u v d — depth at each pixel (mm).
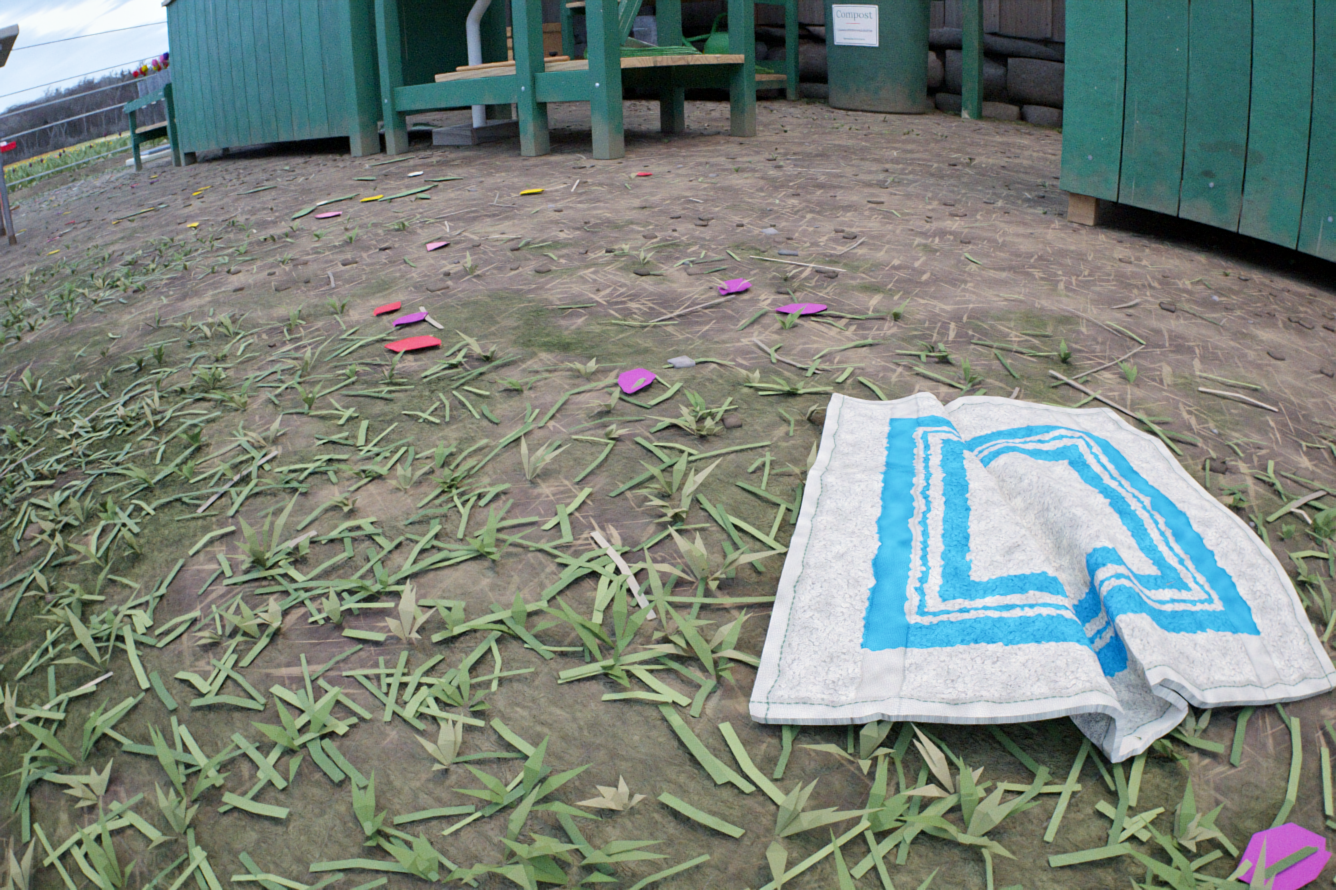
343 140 2985
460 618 347
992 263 861
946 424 457
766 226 1017
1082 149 1020
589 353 634
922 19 2661
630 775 274
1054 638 281
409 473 457
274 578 381
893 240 949
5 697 272
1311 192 797
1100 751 262
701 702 303
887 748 278
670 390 557
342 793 263
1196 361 601
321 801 259
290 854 236
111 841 217
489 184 1448
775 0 3177
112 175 4232
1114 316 702
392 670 320
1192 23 818
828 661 304
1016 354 612
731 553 388
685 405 543
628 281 808
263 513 438
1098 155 1007
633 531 413
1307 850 192
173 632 337
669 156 1663
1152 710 262
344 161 2169
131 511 442
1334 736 233
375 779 270
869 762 259
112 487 465
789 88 3421
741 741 286
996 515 359
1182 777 242
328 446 511
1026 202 1226
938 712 265
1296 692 259
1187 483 404
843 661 303
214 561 394
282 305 824
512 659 330
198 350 713
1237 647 278
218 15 2587
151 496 459
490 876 235
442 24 2260
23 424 584
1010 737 275
